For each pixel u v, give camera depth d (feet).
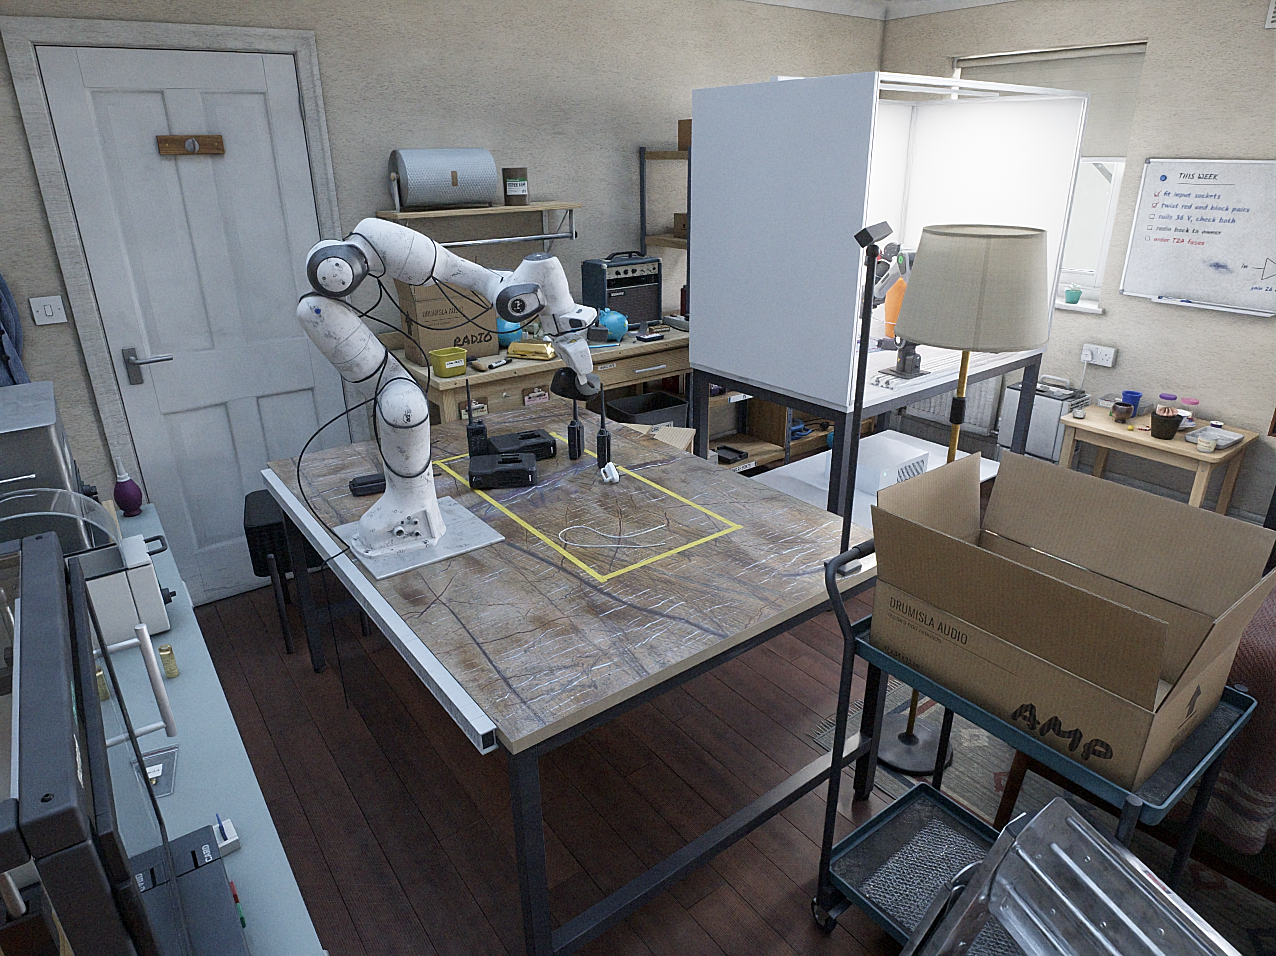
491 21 10.020
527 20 10.291
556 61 10.698
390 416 5.508
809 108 8.118
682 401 11.933
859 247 8.046
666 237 12.043
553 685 4.503
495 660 4.733
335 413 10.342
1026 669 3.926
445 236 10.514
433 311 9.420
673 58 11.768
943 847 5.733
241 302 9.307
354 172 9.592
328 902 6.001
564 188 11.345
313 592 10.353
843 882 5.363
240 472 9.863
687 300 11.735
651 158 11.656
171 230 8.644
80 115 7.852
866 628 4.980
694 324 10.363
